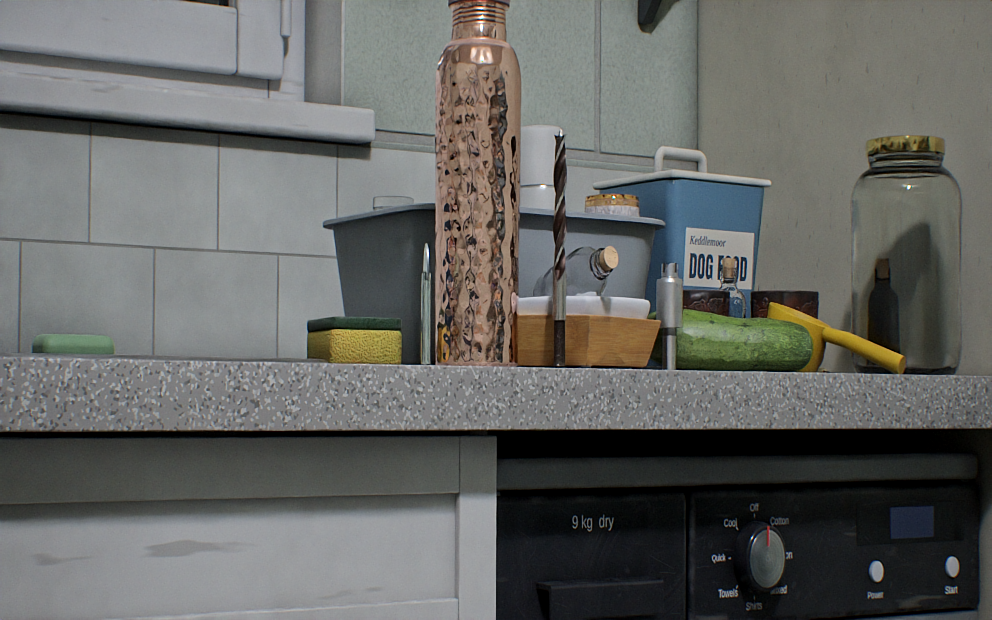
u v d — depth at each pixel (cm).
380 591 133.7
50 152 177.5
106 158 180.6
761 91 210.2
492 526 138.2
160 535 124.5
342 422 127.1
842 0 196.9
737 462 154.9
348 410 127.4
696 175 185.9
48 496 119.6
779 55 207.2
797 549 158.0
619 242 158.6
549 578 143.9
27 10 186.6
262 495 127.9
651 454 154.9
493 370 134.0
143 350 182.1
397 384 129.6
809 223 201.4
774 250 207.2
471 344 136.8
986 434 170.7
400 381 129.7
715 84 218.8
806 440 195.8
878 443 184.9
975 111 177.6
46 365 115.8
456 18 140.0
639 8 217.4
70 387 116.6
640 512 148.9
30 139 176.5
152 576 124.1
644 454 154.7
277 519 129.3
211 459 125.9
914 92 185.9
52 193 177.5
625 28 217.0
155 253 183.1
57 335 169.8
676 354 156.6
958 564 168.1
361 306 161.3
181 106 182.2
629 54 217.2
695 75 222.6
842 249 196.0
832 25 198.4
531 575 143.0
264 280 189.6
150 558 124.1
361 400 128.0
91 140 179.8
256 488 127.7
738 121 214.3
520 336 145.1
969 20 178.7
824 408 151.6
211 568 126.5
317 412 126.1
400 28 200.2
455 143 137.7
